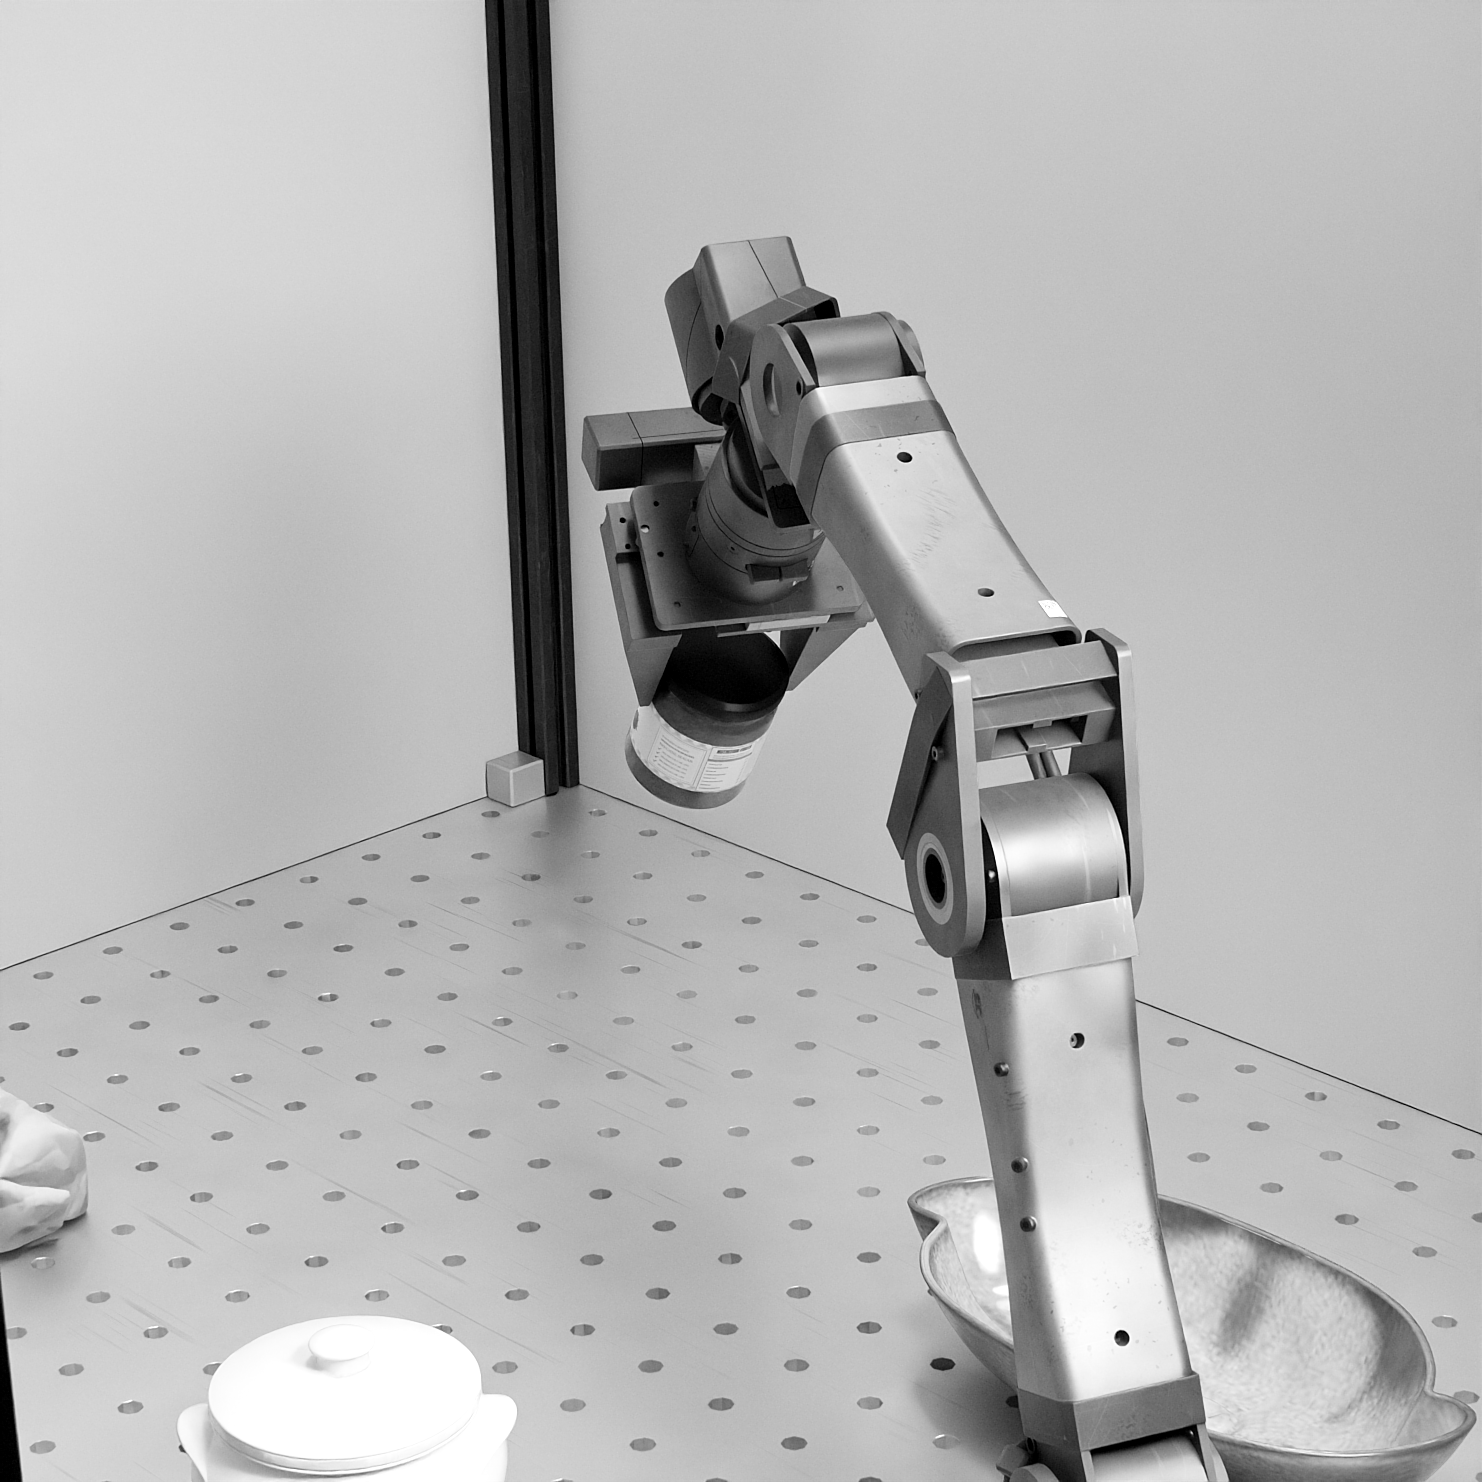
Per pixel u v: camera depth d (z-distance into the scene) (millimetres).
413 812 2513
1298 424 2026
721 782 1879
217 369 2309
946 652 1486
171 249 2262
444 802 2531
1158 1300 1508
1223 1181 2021
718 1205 2008
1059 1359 1493
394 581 2451
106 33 2191
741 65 2268
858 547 1557
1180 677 2139
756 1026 2213
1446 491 1965
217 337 2303
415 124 2368
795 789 2410
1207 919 2174
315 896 2405
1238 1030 2179
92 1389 1844
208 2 2236
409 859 2458
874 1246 1963
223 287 2296
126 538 2293
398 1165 2062
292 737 2424
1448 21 1884
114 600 2298
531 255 2422
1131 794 1492
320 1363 1698
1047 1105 1498
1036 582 1524
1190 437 2085
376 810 2490
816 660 1858
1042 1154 1499
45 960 2321
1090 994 1498
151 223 2247
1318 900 2107
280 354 2340
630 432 1809
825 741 2377
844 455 1573
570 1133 2090
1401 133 1924
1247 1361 1812
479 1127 2099
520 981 2278
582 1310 1907
